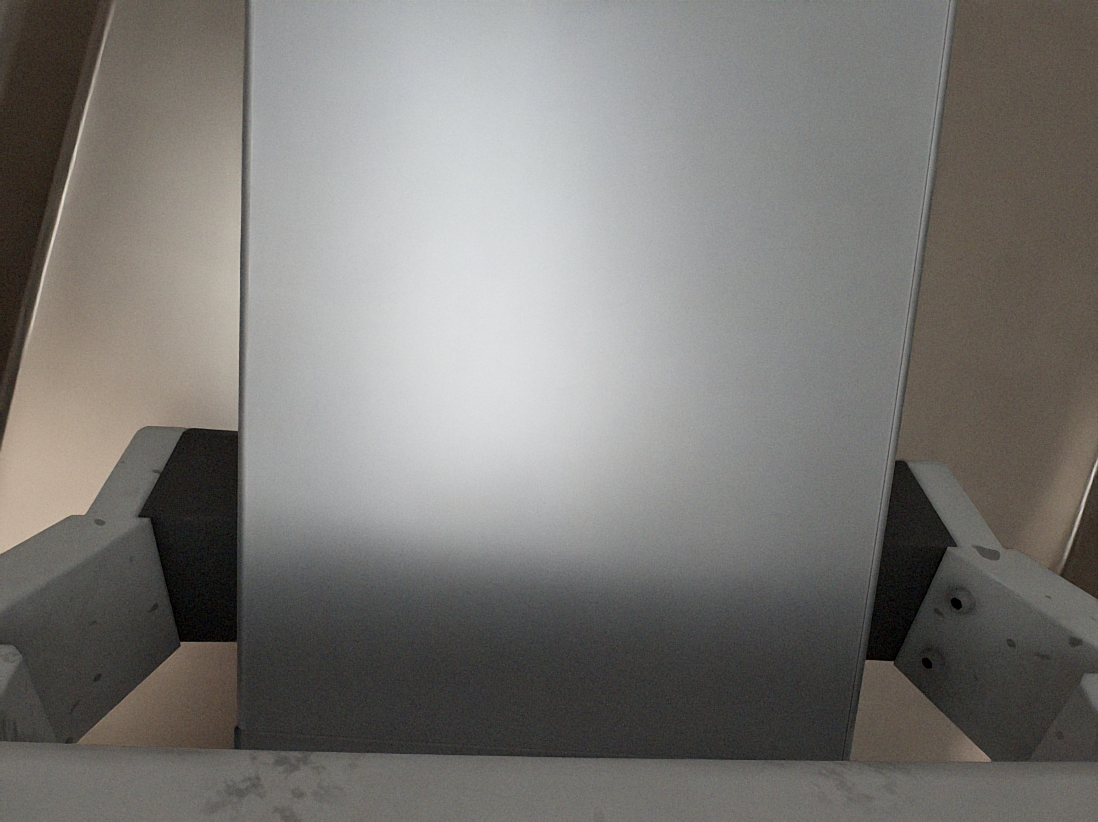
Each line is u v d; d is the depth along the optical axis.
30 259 0.152
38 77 0.142
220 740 0.167
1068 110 0.174
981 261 0.175
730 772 0.054
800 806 0.052
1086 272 0.178
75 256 0.155
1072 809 0.053
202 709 0.166
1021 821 0.052
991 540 0.088
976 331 0.177
